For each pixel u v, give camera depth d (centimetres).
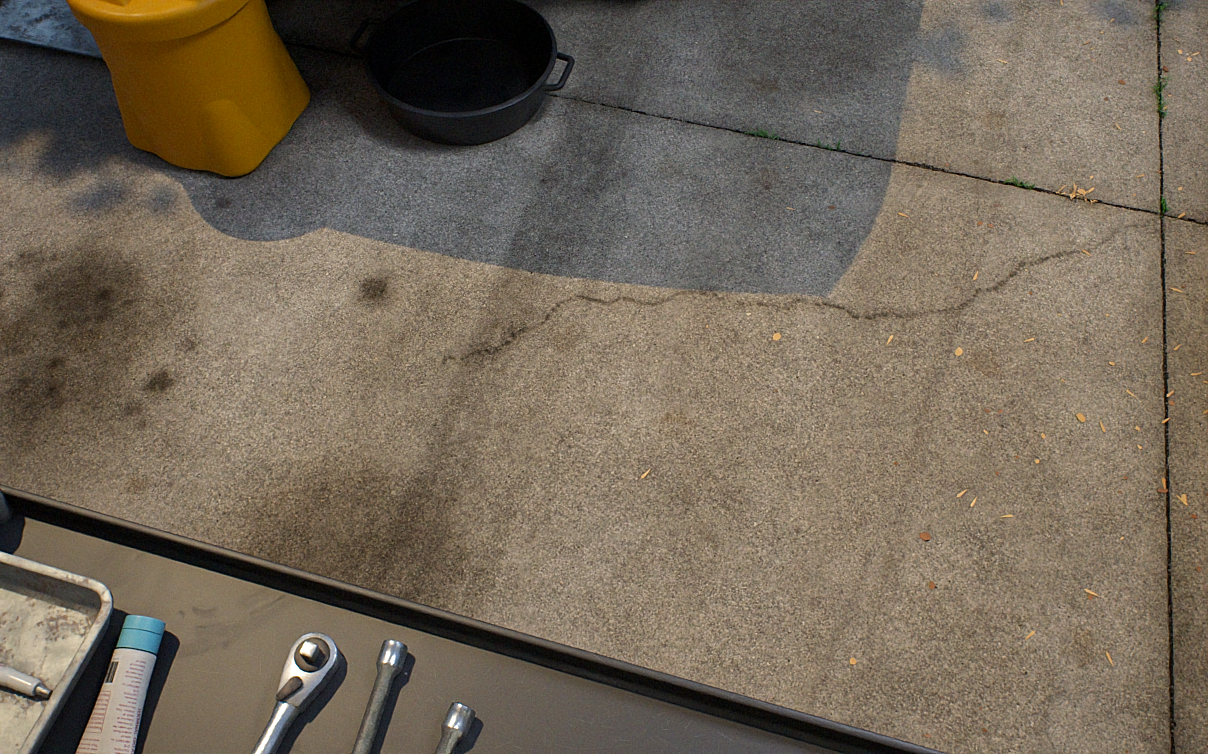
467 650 70.7
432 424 179.5
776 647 157.2
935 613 160.1
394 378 184.9
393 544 166.9
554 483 173.0
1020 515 169.4
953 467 174.5
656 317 192.4
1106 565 164.5
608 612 160.4
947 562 164.8
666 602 161.2
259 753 65.4
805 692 153.3
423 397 182.6
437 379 184.8
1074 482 172.8
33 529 75.9
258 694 69.1
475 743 67.2
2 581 72.9
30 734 64.7
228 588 73.3
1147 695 152.9
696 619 159.7
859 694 153.1
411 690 69.2
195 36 187.0
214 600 72.8
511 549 166.3
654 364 186.4
